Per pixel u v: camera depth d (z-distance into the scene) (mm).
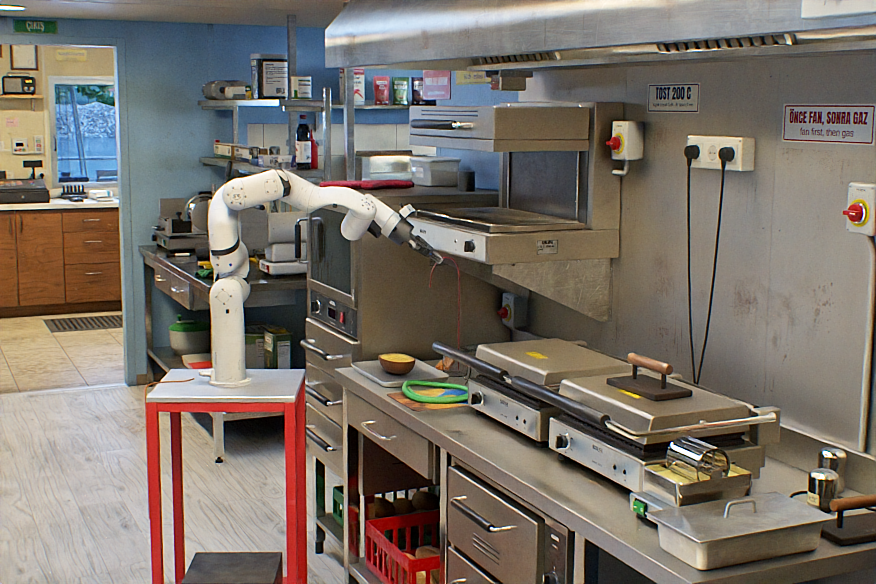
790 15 1797
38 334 8886
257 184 3335
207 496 5235
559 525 2627
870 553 2324
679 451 2468
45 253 9556
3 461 5725
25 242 9479
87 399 6940
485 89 4265
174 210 6961
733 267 3046
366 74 7620
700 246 3167
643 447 2566
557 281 3506
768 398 2951
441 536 3224
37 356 8112
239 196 3333
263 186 3337
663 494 2428
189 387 3452
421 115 3737
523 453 2945
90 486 5360
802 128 2785
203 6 5922
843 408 2716
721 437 2651
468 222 3657
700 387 2899
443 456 3181
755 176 2948
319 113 7526
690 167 3187
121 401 6899
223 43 7209
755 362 2989
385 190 4156
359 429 3721
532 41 2521
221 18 6731
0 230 9388
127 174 7077
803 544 2291
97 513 5007
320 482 4526
